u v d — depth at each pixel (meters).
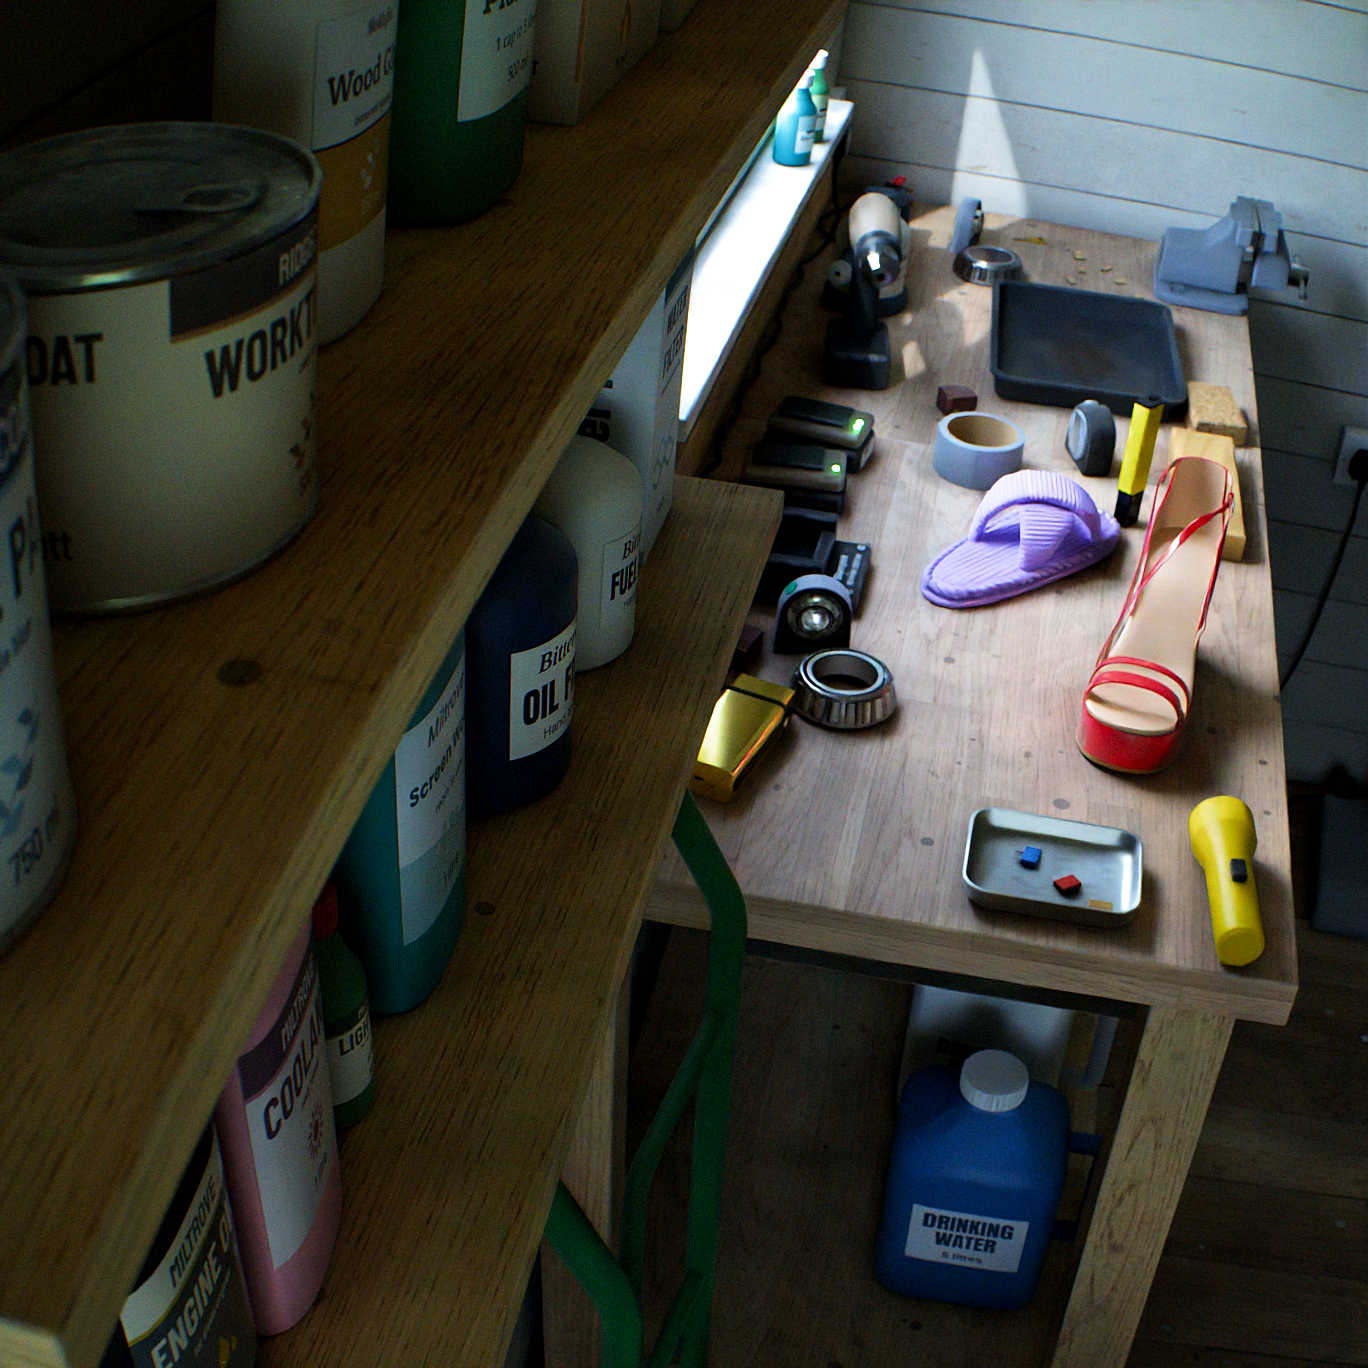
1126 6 2.621
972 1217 1.973
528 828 0.919
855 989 2.430
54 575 0.425
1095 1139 2.003
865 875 1.569
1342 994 2.954
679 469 1.916
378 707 0.427
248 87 0.500
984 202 2.815
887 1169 2.203
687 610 1.089
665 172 0.718
